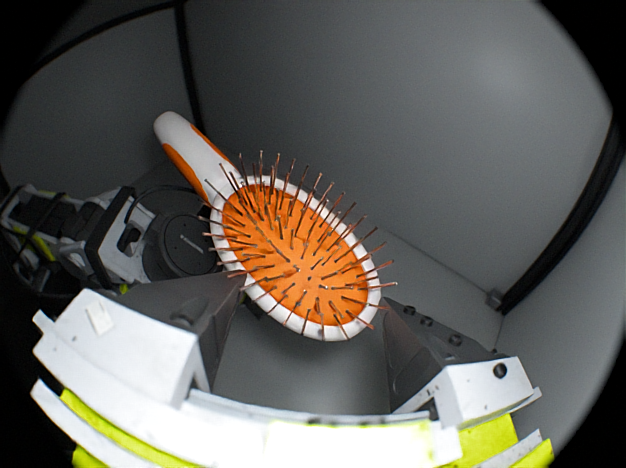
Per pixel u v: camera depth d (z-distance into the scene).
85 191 0.566
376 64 0.301
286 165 0.635
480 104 0.230
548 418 0.076
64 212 0.152
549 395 0.098
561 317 0.155
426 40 0.219
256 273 0.120
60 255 0.126
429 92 0.276
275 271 0.120
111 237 0.153
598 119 0.082
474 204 0.331
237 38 0.433
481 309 0.374
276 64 0.428
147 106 0.621
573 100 0.106
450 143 0.305
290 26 0.335
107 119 0.517
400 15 0.212
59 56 0.204
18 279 0.093
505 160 0.249
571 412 0.050
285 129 0.548
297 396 0.302
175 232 0.170
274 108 0.525
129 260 0.164
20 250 0.117
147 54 0.489
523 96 0.171
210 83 0.632
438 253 0.448
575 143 0.137
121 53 0.406
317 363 0.338
